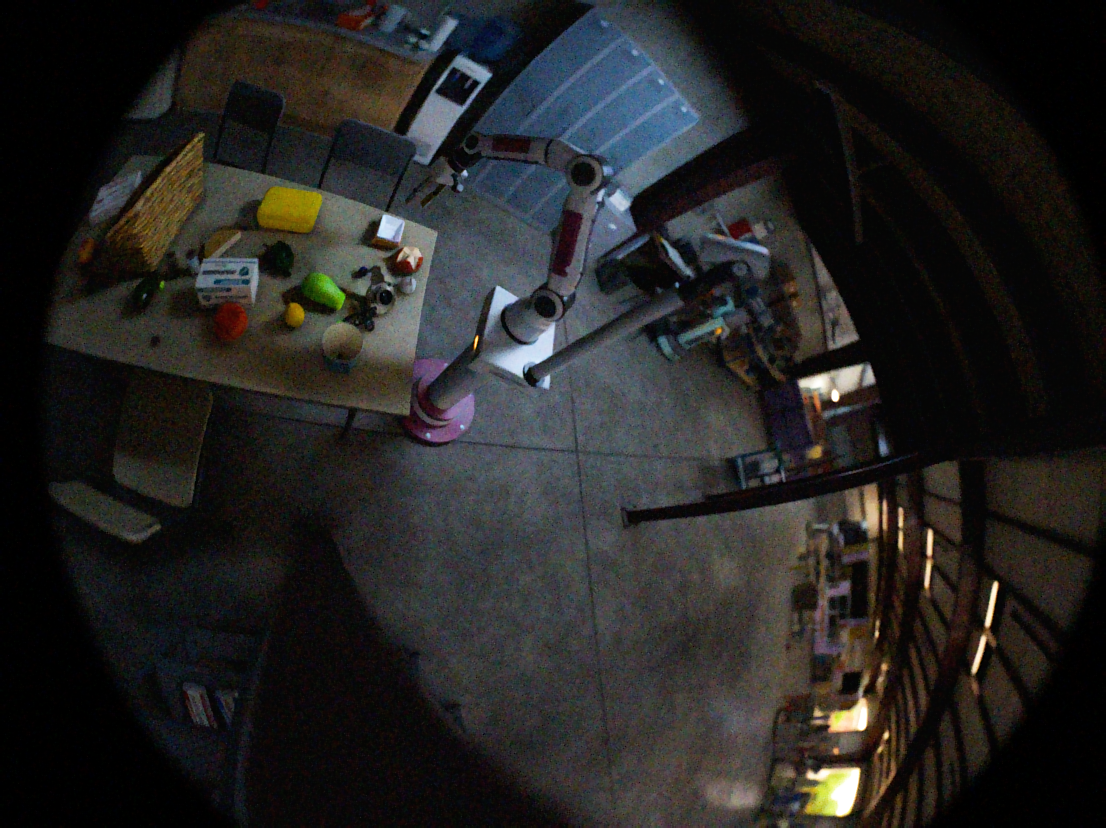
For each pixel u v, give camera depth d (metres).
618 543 2.387
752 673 3.897
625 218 2.678
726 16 0.940
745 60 1.306
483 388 1.906
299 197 0.578
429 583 1.317
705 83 1.620
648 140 1.922
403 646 1.095
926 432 1.447
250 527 0.788
